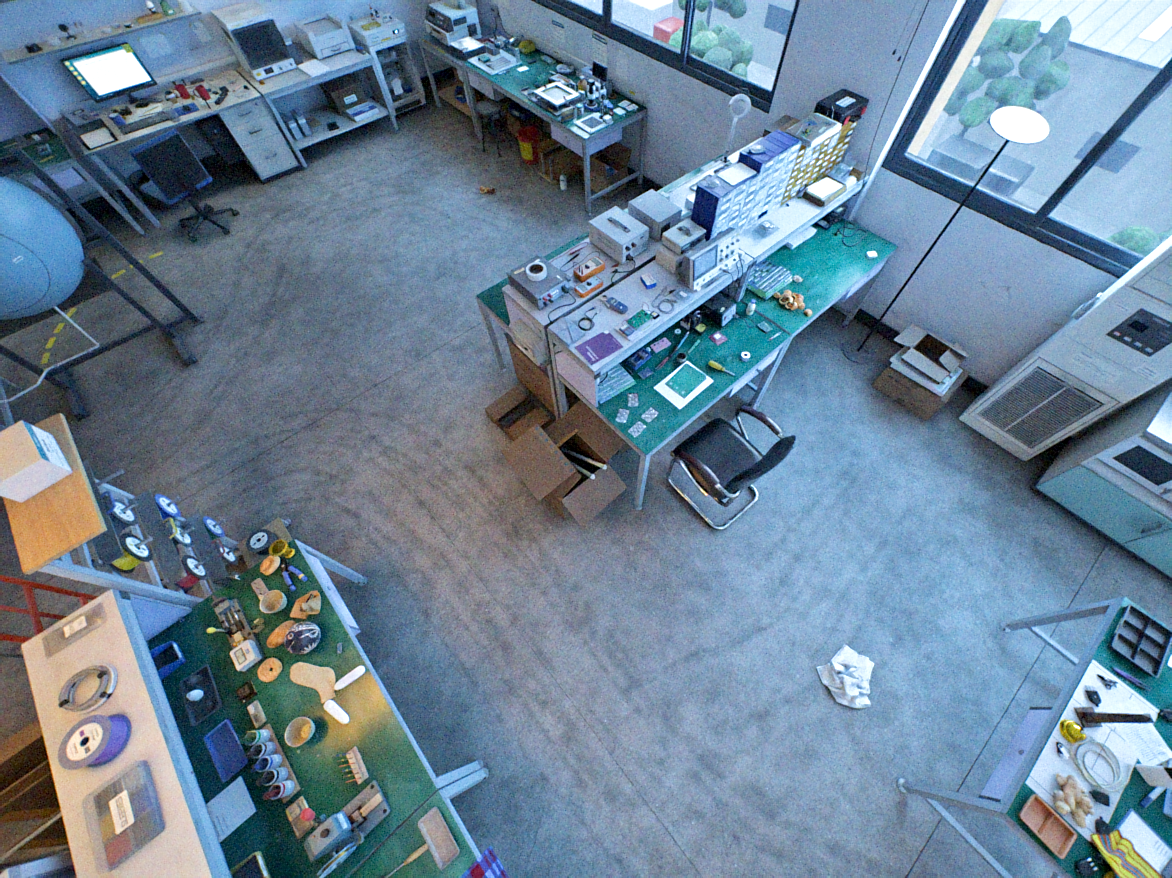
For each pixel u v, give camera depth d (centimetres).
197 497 328.6
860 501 323.1
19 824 239.3
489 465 339.4
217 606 211.7
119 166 477.2
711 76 383.4
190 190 430.9
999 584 294.5
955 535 310.5
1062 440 339.4
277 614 214.5
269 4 479.3
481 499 326.1
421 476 335.4
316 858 157.6
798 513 319.1
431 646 279.0
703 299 270.3
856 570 299.5
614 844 233.0
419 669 272.9
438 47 519.6
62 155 408.9
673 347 289.9
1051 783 182.8
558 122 432.3
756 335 294.3
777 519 317.0
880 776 245.9
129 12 425.0
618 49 430.9
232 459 343.5
